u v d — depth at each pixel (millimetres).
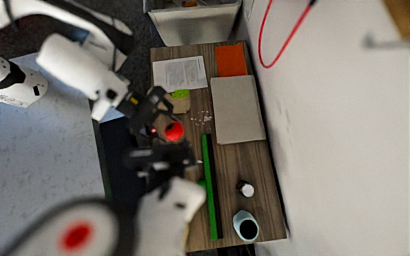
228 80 790
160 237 244
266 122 765
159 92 409
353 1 297
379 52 264
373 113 284
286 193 641
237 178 696
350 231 358
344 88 335
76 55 362
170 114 497
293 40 489
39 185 657
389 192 272
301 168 520
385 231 285
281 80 585
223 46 864
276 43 592
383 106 267
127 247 166
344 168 356
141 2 2030
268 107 723
